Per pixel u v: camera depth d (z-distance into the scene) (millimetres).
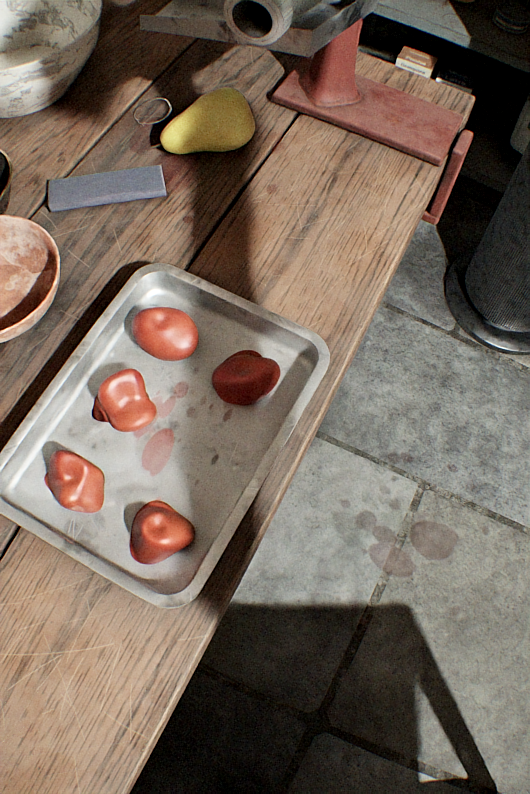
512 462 1536
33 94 682
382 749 1252
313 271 659
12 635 495
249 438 576
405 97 763
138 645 501
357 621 1361
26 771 451
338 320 637
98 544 528
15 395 582
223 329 620
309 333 592
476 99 1905
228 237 670
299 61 801
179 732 1241
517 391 1617
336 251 672
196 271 650
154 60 786
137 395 567
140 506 544
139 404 566
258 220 682
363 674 1314
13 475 542
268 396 594
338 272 661
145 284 617
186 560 529
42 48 783
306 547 1421
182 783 1198
